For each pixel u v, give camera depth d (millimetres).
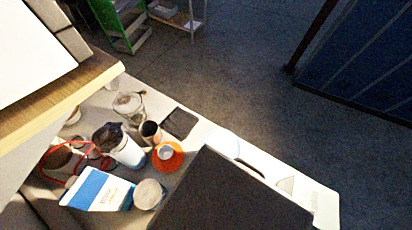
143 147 657
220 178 257
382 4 1207
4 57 188
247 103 1915
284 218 227
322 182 1427
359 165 1504
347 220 1282
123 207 485
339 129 1704
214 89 2046
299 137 1663
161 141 662
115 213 533
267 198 241
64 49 227
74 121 722
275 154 1570
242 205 236
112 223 518
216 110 1869
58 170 543
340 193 1381
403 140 1629
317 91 1921
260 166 606
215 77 2163
